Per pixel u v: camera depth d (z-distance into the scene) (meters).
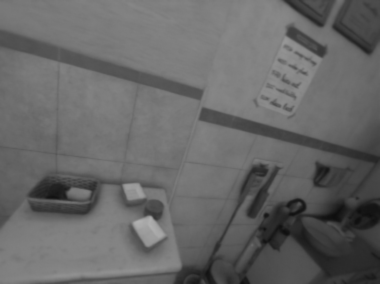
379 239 1.356
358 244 1.367
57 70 0.607
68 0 0.541
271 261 1.386
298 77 0.883
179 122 0.814
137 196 0.777
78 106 0.675
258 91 0.863
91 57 0.617
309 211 1.493
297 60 0.841
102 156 0.788
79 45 0.599
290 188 1.273
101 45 0.616
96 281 0.477
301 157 1.157
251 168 1.076
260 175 1.061
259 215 1.317
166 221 0.720
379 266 1.199
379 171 1.427
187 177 0.976
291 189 1.282
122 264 0.508
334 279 1.079
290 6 0.726
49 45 0.571
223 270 1.287
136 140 0.798
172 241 0.635
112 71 0.654
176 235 1.167
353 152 1.293
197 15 0.652
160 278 0.542
